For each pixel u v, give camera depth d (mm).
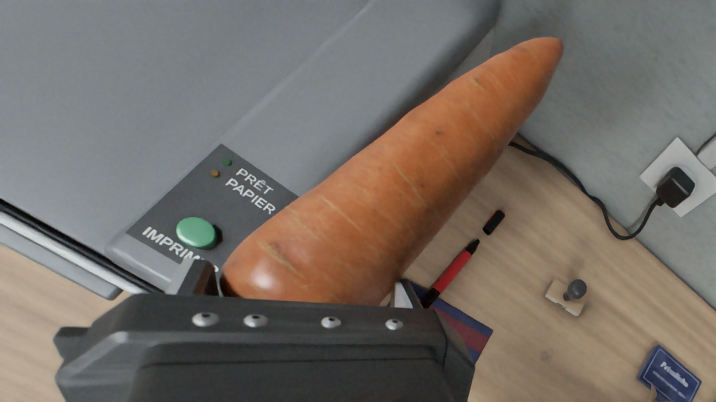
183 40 263
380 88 277
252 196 242
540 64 228
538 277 567
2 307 355
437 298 506
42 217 230
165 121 256
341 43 269
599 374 596
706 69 382
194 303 124
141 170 250
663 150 482
